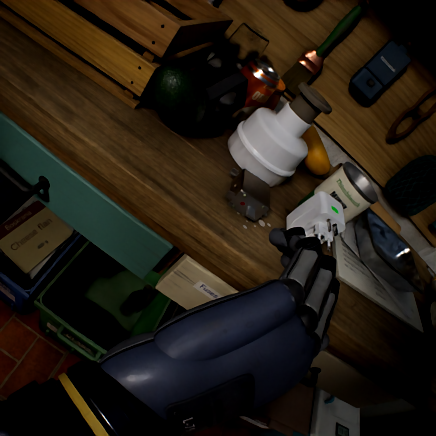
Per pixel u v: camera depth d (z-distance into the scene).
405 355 0.419
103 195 0.369
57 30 0.324
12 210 0.976
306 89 0.374
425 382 0.409
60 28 0.322
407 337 0.456
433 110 0.535
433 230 0.731
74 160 0.348
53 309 0.919
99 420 0.086
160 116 0.373
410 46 0.486
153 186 0.316
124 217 0.377
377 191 0.742
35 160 0.367
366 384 0.462
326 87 0.618
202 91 0.356
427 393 0.402
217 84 0.391
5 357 0.768
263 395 0.125
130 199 0.330
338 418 0.902
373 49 0.534
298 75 0.594
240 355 0.115
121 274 1.156
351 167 0.433
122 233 0.398
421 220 0.727
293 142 0.417
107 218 0.389
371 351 0.372
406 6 0.478
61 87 0.321
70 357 0.890
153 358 0.106
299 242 0.161
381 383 0.452
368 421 1.011
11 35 0.322
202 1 0.494
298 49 0.587
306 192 0.528
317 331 0.149
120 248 0.420
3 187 0.829
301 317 0.133
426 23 0.483
